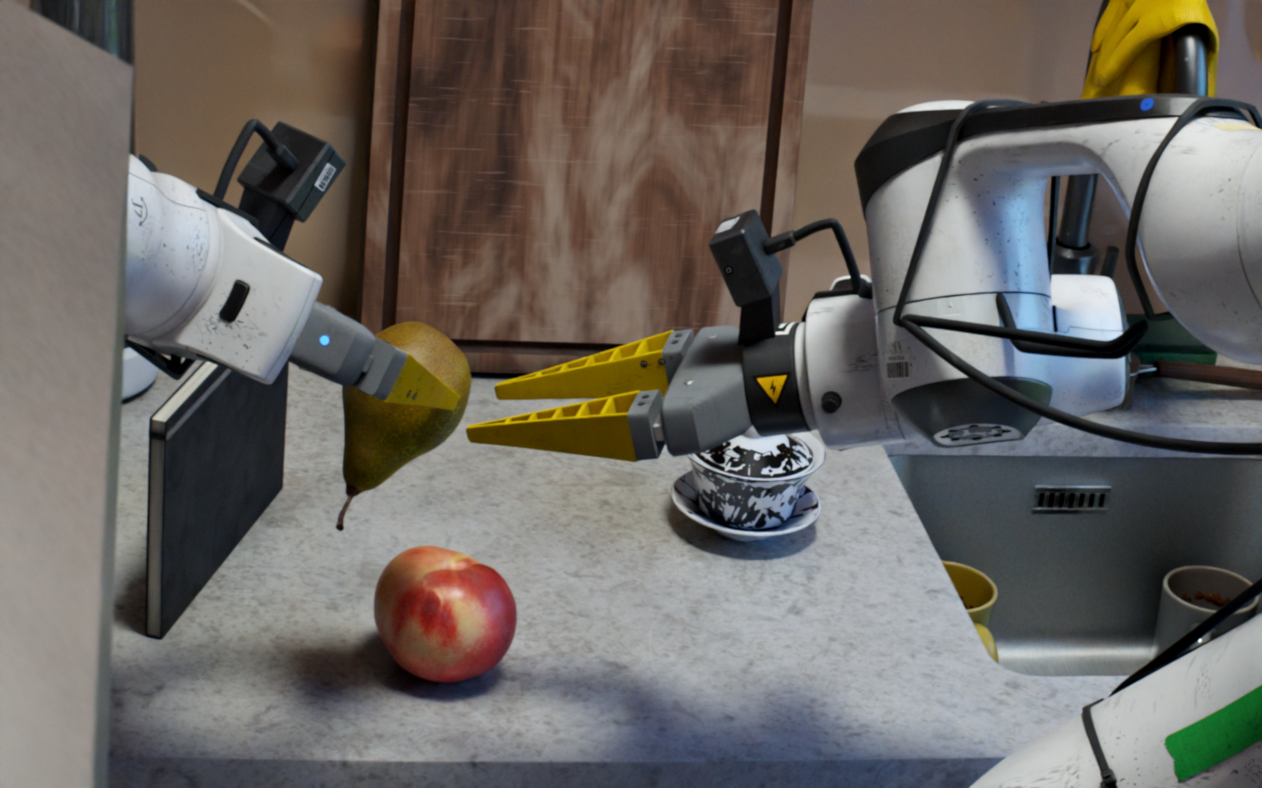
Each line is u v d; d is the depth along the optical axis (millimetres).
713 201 2165
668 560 1918
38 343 242
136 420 2008
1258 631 1231
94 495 232
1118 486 2254
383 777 1634
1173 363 2271
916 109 1467
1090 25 2277
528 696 1722
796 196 2277
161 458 1678
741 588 1893
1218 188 1256
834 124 2261
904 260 1440
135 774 1597
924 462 2206
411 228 2113
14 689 190
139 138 2136
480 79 2099
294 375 2118
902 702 1775
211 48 2122
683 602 1864
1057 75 2288
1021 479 2231
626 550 1923
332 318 1462
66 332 252
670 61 2131
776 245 1552
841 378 1524
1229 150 1274
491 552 1894
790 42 2150
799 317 2319
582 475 2024
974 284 1427
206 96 2135
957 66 2265
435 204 2113
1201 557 2297
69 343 250
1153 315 1321
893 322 1433
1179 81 2015
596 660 1776
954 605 1908
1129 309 2385
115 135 311
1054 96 2294
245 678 1694
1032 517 2246
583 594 1856
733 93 2148
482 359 2150
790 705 1754
